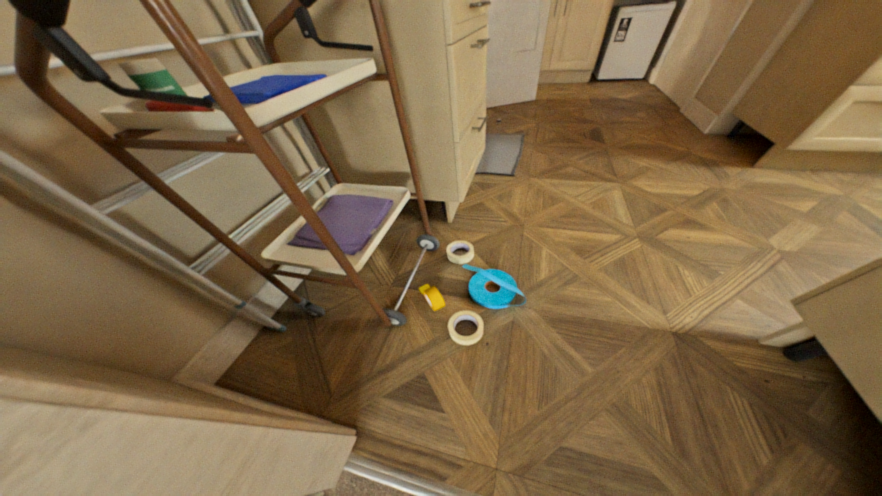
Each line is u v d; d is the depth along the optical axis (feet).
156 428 0.792
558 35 8.272
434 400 2.235
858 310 1.756
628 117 6.560
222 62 2.184
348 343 2.679
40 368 1.031
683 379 2.210
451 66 2.331
